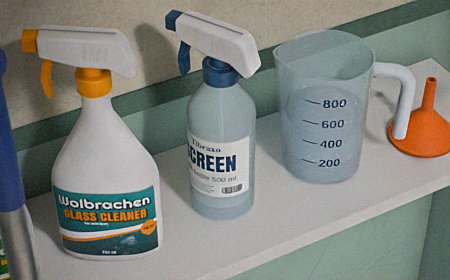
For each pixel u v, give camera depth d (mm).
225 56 954
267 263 1411
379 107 1242
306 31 1175
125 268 1025
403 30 1265
